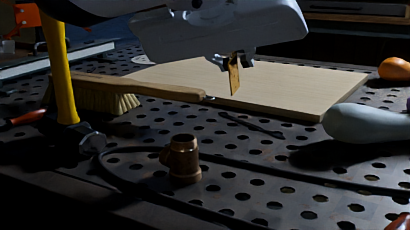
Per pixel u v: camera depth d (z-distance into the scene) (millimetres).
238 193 544
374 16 2017
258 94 866
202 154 639
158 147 665
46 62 1054
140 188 551
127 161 634
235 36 540
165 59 573
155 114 816
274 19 521
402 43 2773
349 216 493
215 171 600
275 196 536
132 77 1003
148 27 537
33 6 2451
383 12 2020
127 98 833
